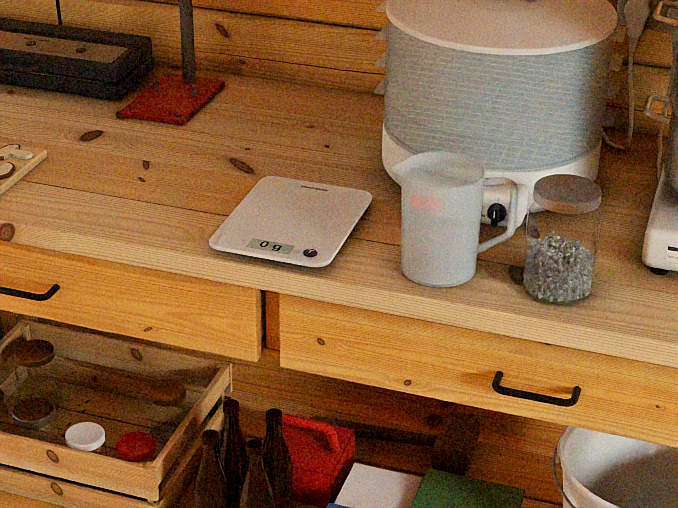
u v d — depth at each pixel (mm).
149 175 1928
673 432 1632
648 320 1603
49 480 2228
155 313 1809
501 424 2447
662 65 2026
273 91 2206
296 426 2266
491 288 1664
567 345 1607
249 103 2161
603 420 1657
